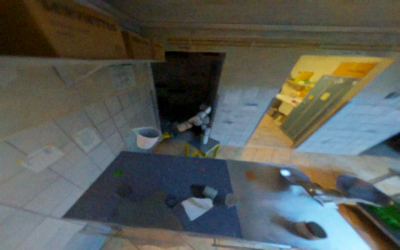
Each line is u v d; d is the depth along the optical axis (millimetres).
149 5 888
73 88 743
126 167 1104
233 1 781
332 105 2103
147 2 842
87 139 879
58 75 650
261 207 841
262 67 1513
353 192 762
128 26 1127
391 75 1451
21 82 525
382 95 1619
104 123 1024
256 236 700
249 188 965
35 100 577
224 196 898
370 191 717
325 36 1234
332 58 2667
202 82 4672
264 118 4006
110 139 1121
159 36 1384
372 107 1747
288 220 777
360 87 1607
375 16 928
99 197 861
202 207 809
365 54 1334
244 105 1902
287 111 3125
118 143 1247
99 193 886
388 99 1648
